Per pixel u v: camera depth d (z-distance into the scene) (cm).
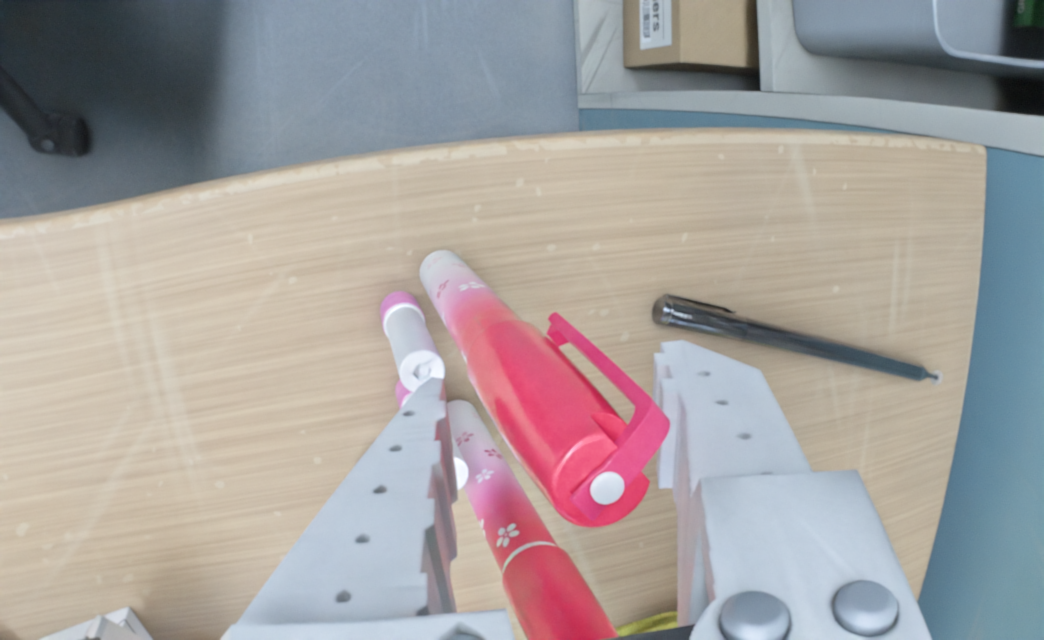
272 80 77.6
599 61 80.7
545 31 87.1
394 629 5.9
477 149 19.9
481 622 6.0
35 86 67.5
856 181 24.6
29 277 16.3
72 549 19.4
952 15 49.9
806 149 23.4
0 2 64.3
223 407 19.9
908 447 30.7
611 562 27.0
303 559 7.6
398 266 20.4
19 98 61.5
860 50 41.5
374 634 5.9
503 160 20.3
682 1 65.5
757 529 6.5
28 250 16.1
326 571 7.5
